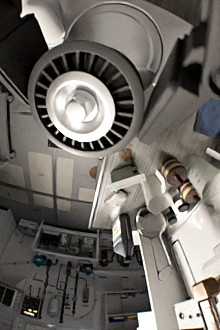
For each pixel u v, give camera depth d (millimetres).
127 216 616
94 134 63
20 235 1885
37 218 1920
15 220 1979
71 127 64
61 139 74
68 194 1656
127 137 62
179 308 287
